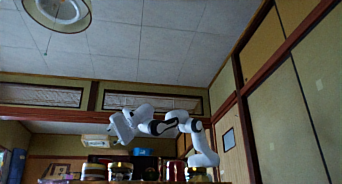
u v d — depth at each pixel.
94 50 2.852
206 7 2.290
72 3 1.718
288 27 1.869
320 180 1.499
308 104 1.600
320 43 1.532
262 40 2.309
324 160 1.436
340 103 1.354
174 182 0.851
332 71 1.424
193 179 0.933
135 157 5.150
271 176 2.013
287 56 1.910
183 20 2.436
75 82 3.369
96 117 3.181
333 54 1.425
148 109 1.414
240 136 2.542
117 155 5.091
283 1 1.958
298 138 1.721
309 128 1.622
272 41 2.138
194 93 3.655
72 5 1.734
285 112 1.888
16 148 4.581
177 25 2.499
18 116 2.987
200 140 1.748
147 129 1.384
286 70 1.912
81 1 1.703
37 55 2.922
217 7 2.292
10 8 2.263
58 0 1.692
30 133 5.465
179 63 3.121
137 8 2.287
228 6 2.283
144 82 3.549
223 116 3.052
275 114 2.017
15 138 4.768
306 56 1.650
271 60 2.033
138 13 2.344
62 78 3.345
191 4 2.254
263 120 2.195
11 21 2.413
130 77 3.416
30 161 5.262
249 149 2.300
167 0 2.208
